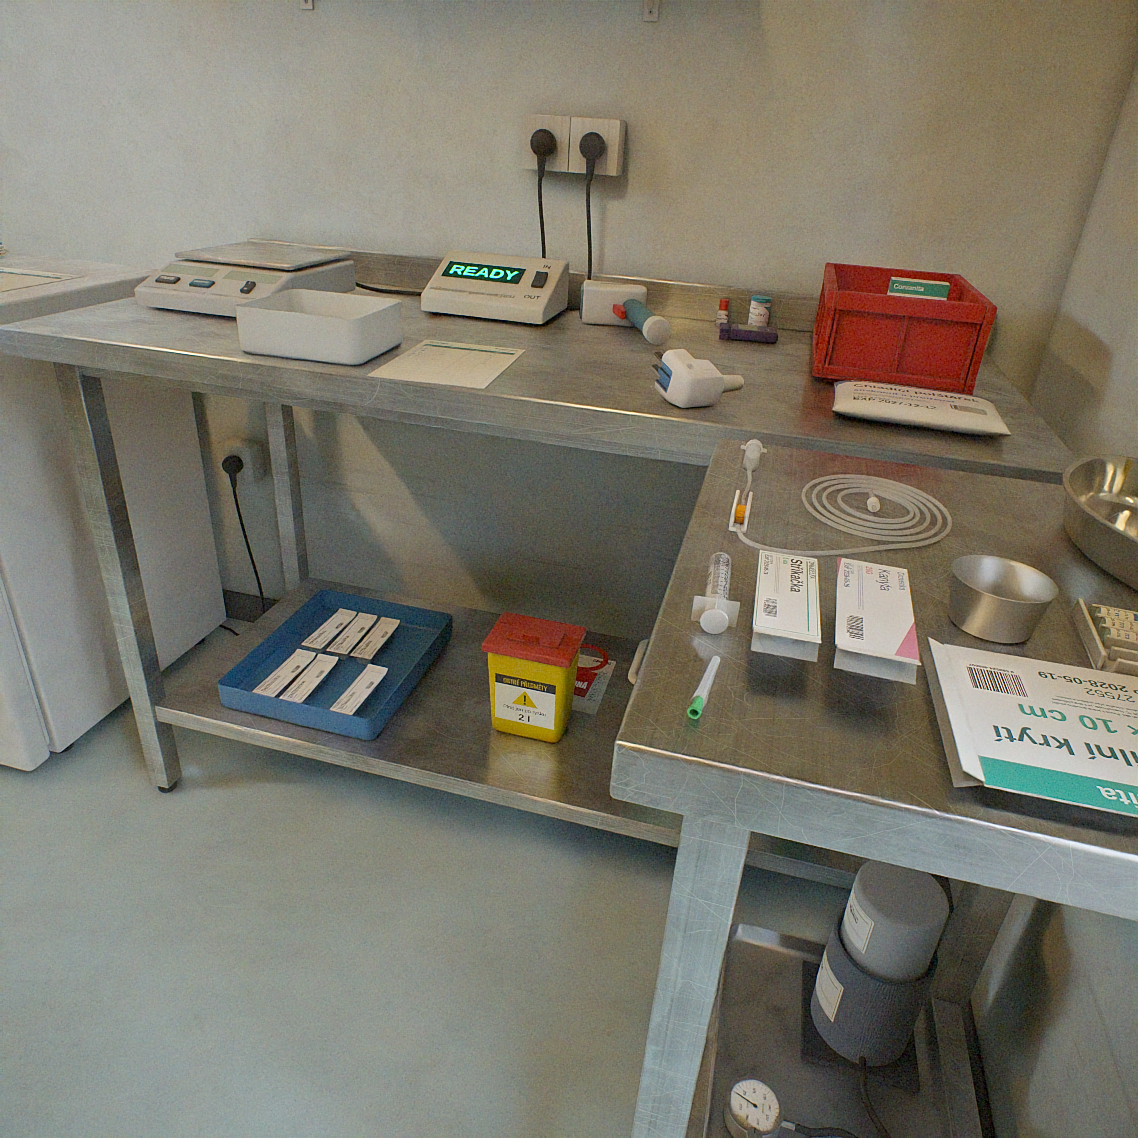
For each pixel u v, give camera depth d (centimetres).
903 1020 89.4
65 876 135.5
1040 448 89.9
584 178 141.5
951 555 64.4
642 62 131.7
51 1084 106.8
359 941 128.0
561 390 99.4
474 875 140.5
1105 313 111.1
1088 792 39.7
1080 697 46.8
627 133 136.7
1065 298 128.2
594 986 123.5
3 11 155.6
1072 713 45.4
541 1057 113.5
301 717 140.2
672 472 160.4
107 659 163.6
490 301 130.9
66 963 121.9
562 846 147.3
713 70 129.6
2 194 172.7
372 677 150.6
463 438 169.1
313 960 124.6
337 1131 103.8
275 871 138.9
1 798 149.8
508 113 140.2
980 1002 112.7
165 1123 103.5
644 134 136.1
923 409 92.5
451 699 150.4
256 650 152.9
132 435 160.0
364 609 172.5
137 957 123.4
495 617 176.5
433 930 130.5
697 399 94.8
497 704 139.8
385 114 145.5
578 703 151.4
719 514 68.9
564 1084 110.5
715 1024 97.8
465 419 99.1
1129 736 43.8
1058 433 121.0
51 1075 107.8
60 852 139.8
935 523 69.9
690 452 93.5
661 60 130.9
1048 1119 87.9
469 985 122.5
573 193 143.0
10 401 133.0
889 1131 88.0
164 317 121.8
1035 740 43.1
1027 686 47.5
